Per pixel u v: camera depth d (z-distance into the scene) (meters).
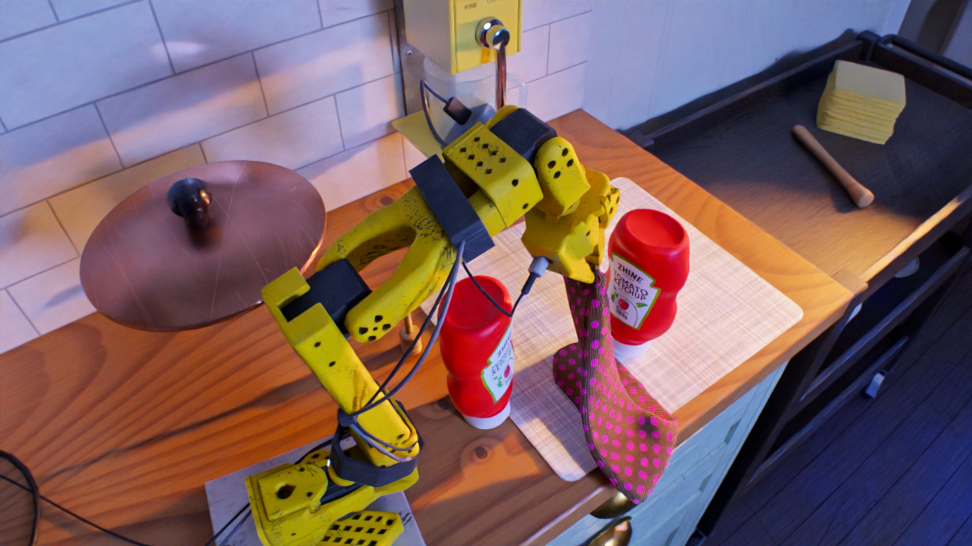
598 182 0.421
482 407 0.523
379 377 0.617
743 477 1.104
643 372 0.618
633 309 0.574
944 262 1.302
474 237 0.341
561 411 0.588
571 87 0.919
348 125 0.734
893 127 1.129
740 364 0.625
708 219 0.779
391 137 0.781
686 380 0.611
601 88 0.974
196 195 0.476
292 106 0.677
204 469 0.547
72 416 0.583
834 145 1.085
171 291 0.458
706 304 0.679
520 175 0.343
